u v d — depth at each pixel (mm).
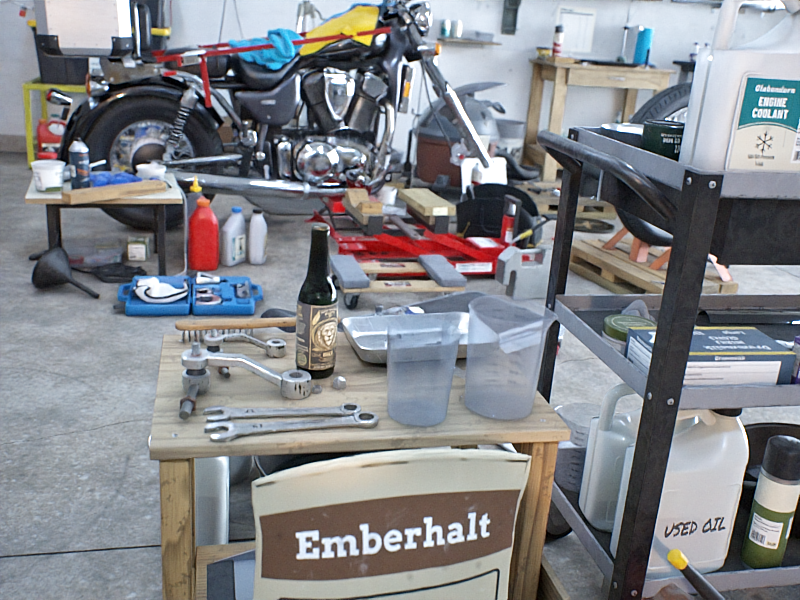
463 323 1460
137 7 3561
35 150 5556
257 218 3477
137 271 3243
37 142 5066
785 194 1190
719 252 1230
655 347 1260
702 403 1280
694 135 1214
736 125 1158
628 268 3474
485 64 6004
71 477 1902
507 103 6135
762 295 1763
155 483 1903
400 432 1116
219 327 1351
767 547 1445
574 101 6241
